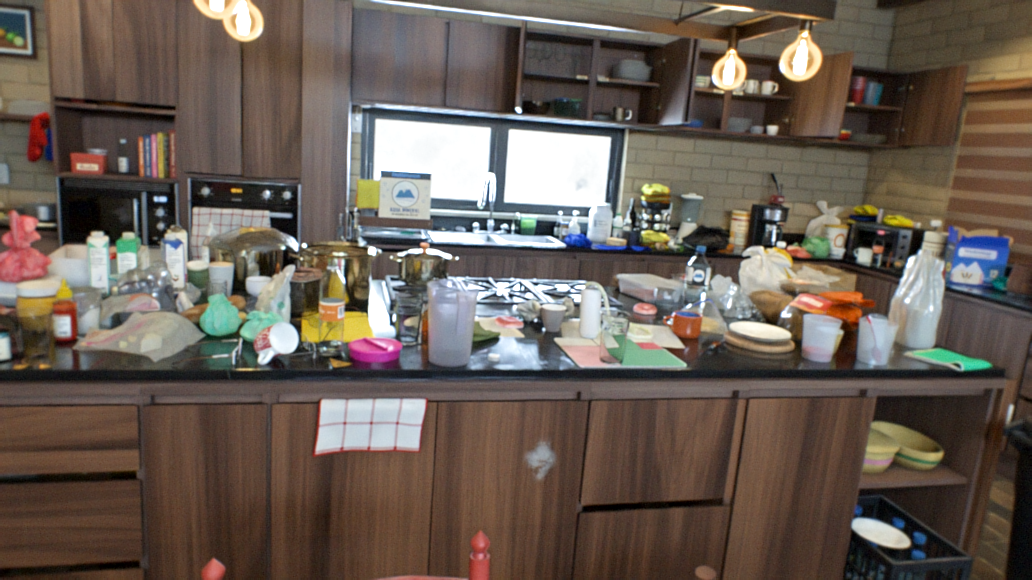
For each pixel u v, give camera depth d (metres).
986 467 2.295
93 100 4.085
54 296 1.918
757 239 4.822
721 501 2.129
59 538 1.692
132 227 3.747
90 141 3.954
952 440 2.405
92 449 1.664
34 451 1.637
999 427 2.269
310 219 3.958
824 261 4.750
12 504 1.651
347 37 3.797
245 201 3.843
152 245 3.787
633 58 4.775
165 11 3.583
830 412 2.110
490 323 2.346
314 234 3.980
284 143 3.802
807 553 2.206
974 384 2.208
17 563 1.683
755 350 2.243
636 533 2.051
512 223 4.844
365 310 2.397
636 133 4.928
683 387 1.980
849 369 2.119
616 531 2.034
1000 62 4.312
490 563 1.965
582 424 1.935
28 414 1.616
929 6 4.863
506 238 4.694
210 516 1.761
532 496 1.949
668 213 5.066
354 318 2.268
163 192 3.743
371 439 1.797
